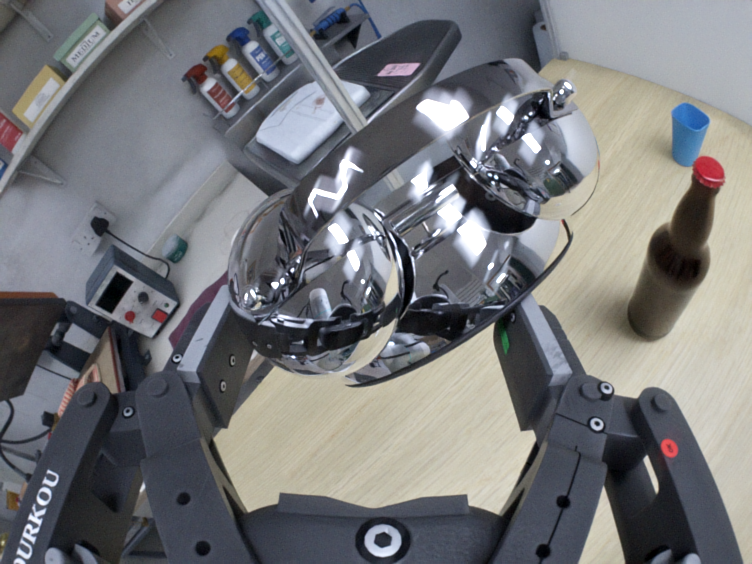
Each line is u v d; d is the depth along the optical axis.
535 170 0.073
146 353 0.865
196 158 0.978
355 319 0.075
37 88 0.455
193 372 0.075
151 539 1.245
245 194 0.978
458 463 0.447
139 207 0.935
